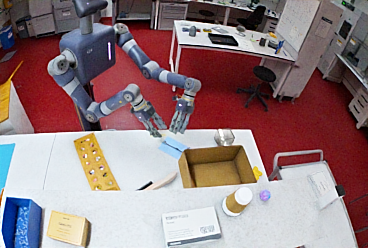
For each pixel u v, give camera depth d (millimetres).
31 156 965
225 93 2953
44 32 3369
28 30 3408
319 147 2644
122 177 1002
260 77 2520
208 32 2509
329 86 3894
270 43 2613
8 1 2550
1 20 2760
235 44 2335
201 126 2503
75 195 568
